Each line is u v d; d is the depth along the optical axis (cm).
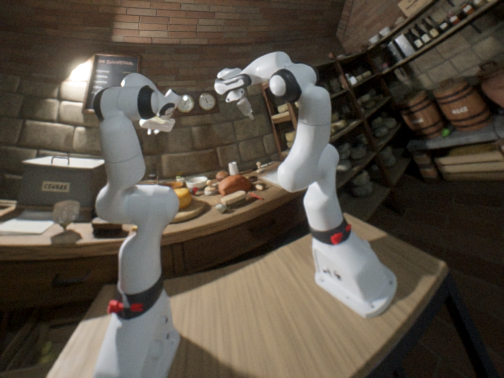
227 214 41.5
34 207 29.7
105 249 22.2
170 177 82.7
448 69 92.3
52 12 117.9
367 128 104.1
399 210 53.6
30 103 77.5
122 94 41.0
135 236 21.0
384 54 165.7
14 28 103.8
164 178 81.1
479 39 71.2
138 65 134.6
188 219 39.7
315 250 20.4
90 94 103.4
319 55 206.3
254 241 35.0
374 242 18.8
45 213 28.5
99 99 38.6
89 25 133.0
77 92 100.3
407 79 131.0
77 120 86.8
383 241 17.9
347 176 74.3
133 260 15.8
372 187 76.5
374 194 68.1
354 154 94.5
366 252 15.0
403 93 131.3
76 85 103.5
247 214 41.0
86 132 84.1
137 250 17.5
